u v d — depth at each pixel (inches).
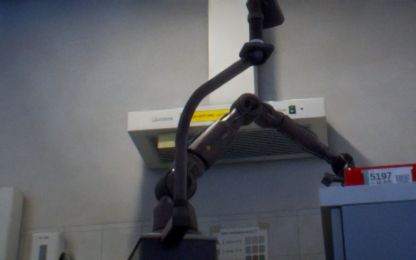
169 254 76.25
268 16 75.06
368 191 65.85
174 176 82.15
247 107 89.91
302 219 134.80
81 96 147.74
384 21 152.01
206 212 136.47
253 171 139.44
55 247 130.92
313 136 92.26
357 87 145.92
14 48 153.13
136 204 137.72
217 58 141.06
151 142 130.51
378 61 148.16
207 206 136.95
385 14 152.71
